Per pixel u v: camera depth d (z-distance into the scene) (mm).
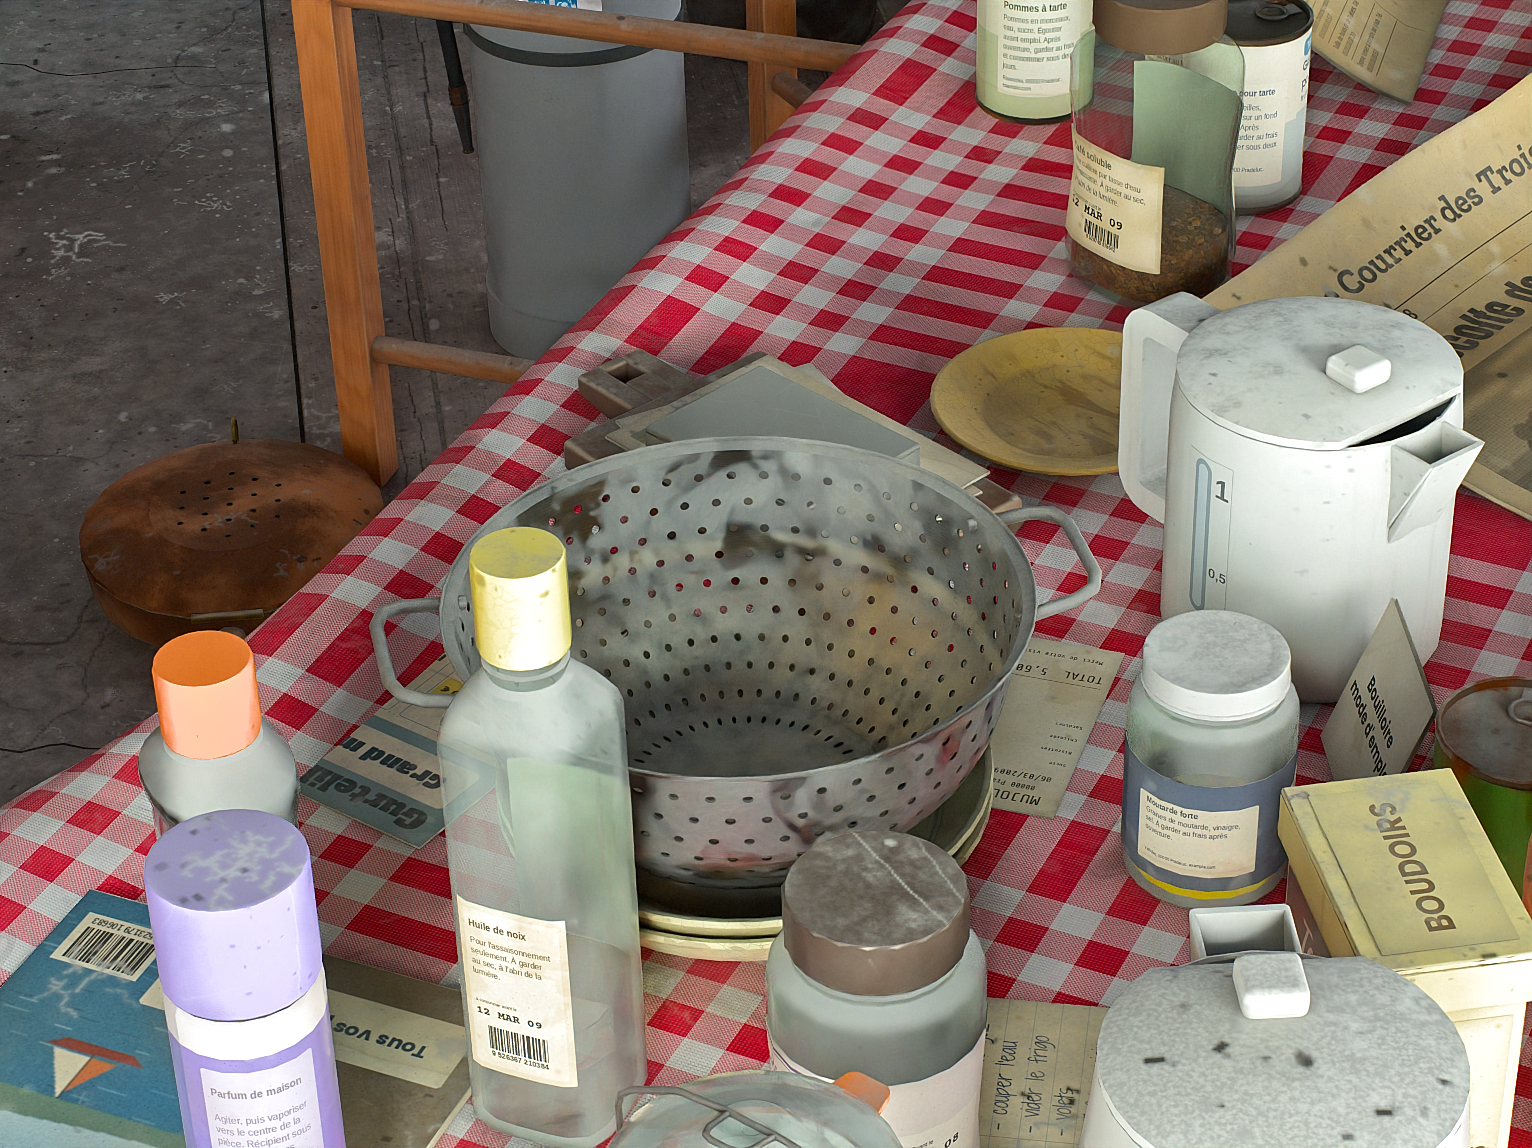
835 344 1839
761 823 1319
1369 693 1498
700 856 1335
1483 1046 1170
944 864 1173
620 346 1823
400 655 1605
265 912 1128
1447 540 1552
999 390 1778
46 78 3866
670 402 1755
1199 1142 1033
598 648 1492
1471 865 1183
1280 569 1519
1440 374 1517
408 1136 1335
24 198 3625
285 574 2882
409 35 3937
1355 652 1543
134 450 3204
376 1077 1363
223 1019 1148
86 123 3769
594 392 1773
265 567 2885
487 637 1217
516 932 1271
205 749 1279
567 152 3176
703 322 1851
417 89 3821
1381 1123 1036
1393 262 1856
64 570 3038
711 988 1409
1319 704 1560
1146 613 1624
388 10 2855
